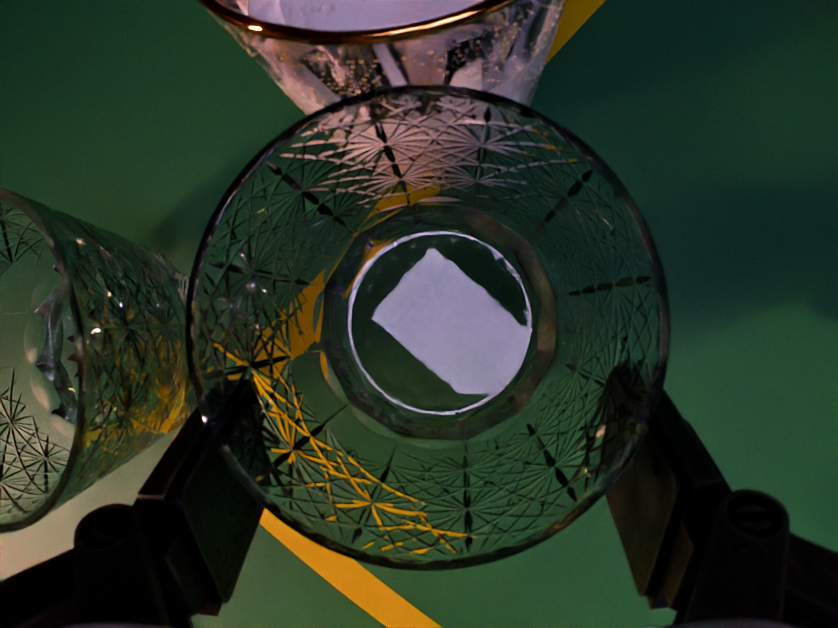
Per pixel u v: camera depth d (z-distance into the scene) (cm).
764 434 16.2
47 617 6.1
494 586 17.3
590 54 16.7
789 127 15.9
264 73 18.0
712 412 16.4
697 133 16.4
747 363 16.3
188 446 8.8
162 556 7.4
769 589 5.3
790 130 15.9
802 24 15.7
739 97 16.1
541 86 16.9
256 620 18.3
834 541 15.8
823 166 15.8
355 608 17.8
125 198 18.6
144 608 5.8
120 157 18.6
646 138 16.6
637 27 16.5
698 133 16.4
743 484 16.3
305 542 18.0
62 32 19.0
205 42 18.2
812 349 16.0
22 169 19.2
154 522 7.8
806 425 16.0
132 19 18.6
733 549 6.0
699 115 16.3
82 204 18.8
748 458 16.3
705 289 16.4
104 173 18.7
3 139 19.4
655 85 16.5
